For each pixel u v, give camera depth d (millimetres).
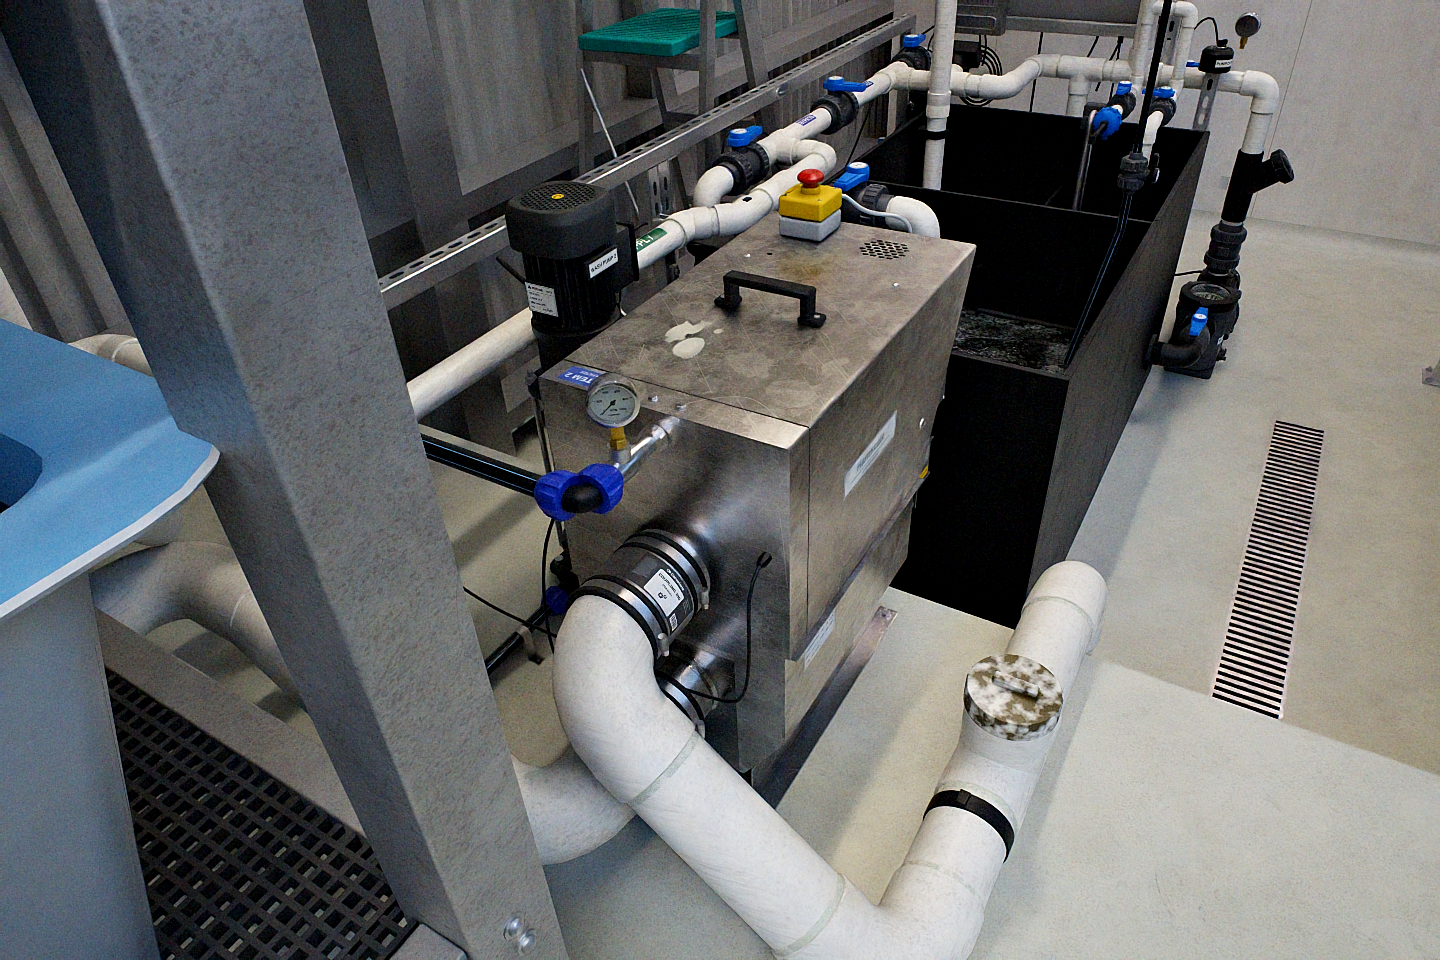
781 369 1113
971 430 1810
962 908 1101
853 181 2042
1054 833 1333
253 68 390
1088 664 1581
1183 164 2792
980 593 2016
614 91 3044
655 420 1064
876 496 1290
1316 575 2357
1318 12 3537
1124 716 1490
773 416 1032
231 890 791
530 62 2709
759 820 1028
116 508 441
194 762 911
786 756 1460
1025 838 1329
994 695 1229
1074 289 2386
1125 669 1568
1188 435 2875
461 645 617
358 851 817
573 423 1143
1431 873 1249
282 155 412
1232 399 3024
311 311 448
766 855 1014
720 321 1220
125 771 898
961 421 1811
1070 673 1405
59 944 598
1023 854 1310
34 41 370
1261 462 2746
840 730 1499
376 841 710
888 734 1488
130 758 909
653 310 1256
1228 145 3939
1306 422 2899
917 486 1439
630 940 1240
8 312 973
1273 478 2690
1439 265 3726
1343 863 1269
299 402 456
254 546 525
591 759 1018
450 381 1562
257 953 764
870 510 1284
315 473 477
